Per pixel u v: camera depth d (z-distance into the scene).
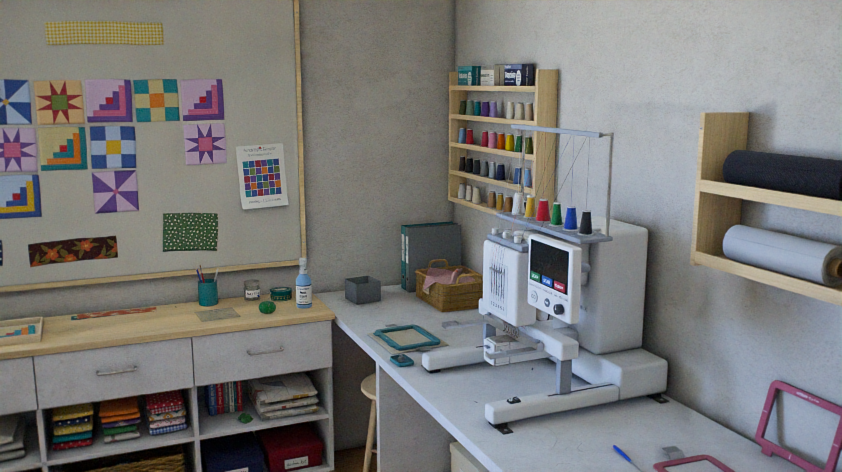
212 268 3.322
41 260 3.059
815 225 1.880
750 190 1.863
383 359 2.690
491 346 2.367
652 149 2.402
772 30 1.952
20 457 2.882
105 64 3.022
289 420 3.197
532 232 2.390
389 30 3.476
